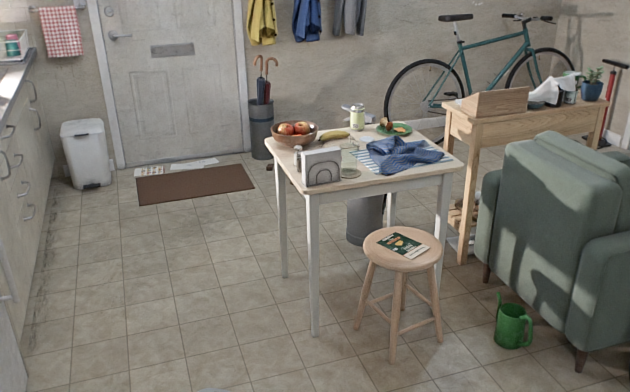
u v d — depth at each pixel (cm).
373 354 242.2
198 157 438.0
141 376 232.7
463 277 291.8
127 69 395.1
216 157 439.7
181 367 237.0
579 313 215.7
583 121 286.7
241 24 405.3
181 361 240.2
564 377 228.7
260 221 347.8
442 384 226.3
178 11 389.6
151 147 423.5
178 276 296.4
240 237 331.0
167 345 249.2
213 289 285.7
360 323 260.5
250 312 268.9
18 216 261.8
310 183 217.2
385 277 292.8
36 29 367.3
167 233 336.4
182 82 410.7
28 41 368.1
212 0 393.3
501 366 234.7
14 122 286.7
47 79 381.7
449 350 243.7
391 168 228.6
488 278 285.4
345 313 267.1
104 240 330.3
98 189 391.7
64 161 407.9
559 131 284.5
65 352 246.2
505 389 223.5
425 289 283.1
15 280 237.4
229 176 406.2
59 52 369.5
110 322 263.8
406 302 273.9
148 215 356.9
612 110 448.8
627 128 436.2
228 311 269.8
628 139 436.9
